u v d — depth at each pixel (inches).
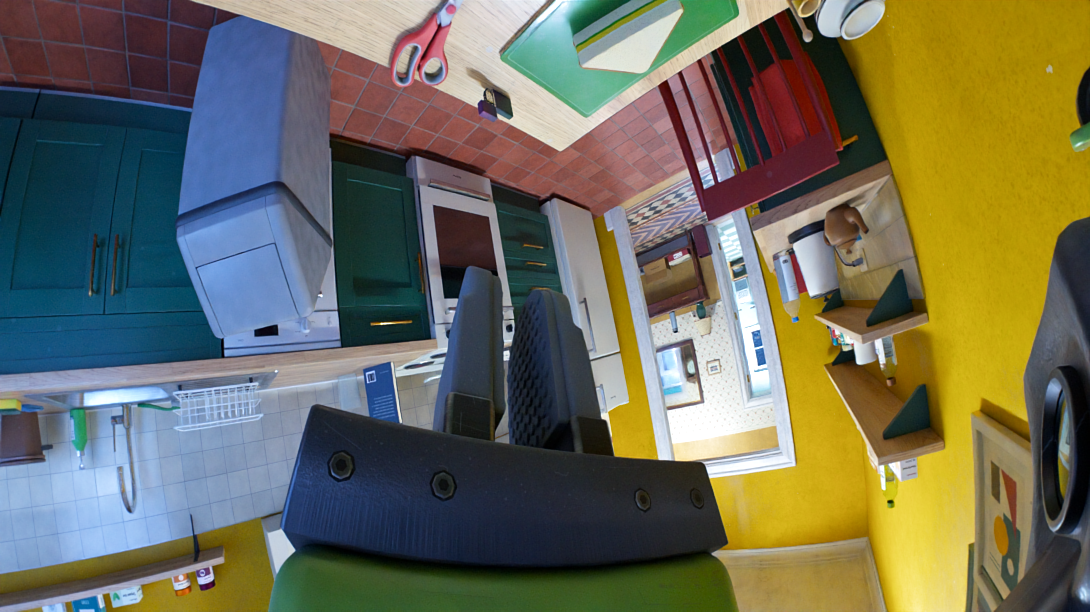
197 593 36.93
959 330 18.53
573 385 3.59
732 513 98.62
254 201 26.91
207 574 36.56
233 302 29.34
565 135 24.16
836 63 29.47
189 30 27.13
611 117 74.61
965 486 18.38
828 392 80.66
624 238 122.98
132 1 19.73
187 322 32.47
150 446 36.99
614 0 13.94
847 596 60.27
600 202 118.27
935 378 24.61
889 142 25.06
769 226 36.52
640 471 2.93
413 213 65.12
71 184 21.31
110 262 25.19
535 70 17.36
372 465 2.06
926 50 13.88
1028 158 7.65
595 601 2.06
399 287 59.95
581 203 115.36
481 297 3.84
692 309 182.20
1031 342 9.48
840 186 30.41
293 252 30.05
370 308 54.45
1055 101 5.04
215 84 27.48
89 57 20.32
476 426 2.81
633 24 13.96
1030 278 9.10
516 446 2.62
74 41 17.52
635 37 14.16
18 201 15.41
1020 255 9.72
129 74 26.08
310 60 35.70
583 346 4.05
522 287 86.31
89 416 29.65
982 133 10.91
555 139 24.36
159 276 30.37
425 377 84.41
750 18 15.69
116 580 25.20
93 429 29.83
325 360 45.50
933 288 22.59
